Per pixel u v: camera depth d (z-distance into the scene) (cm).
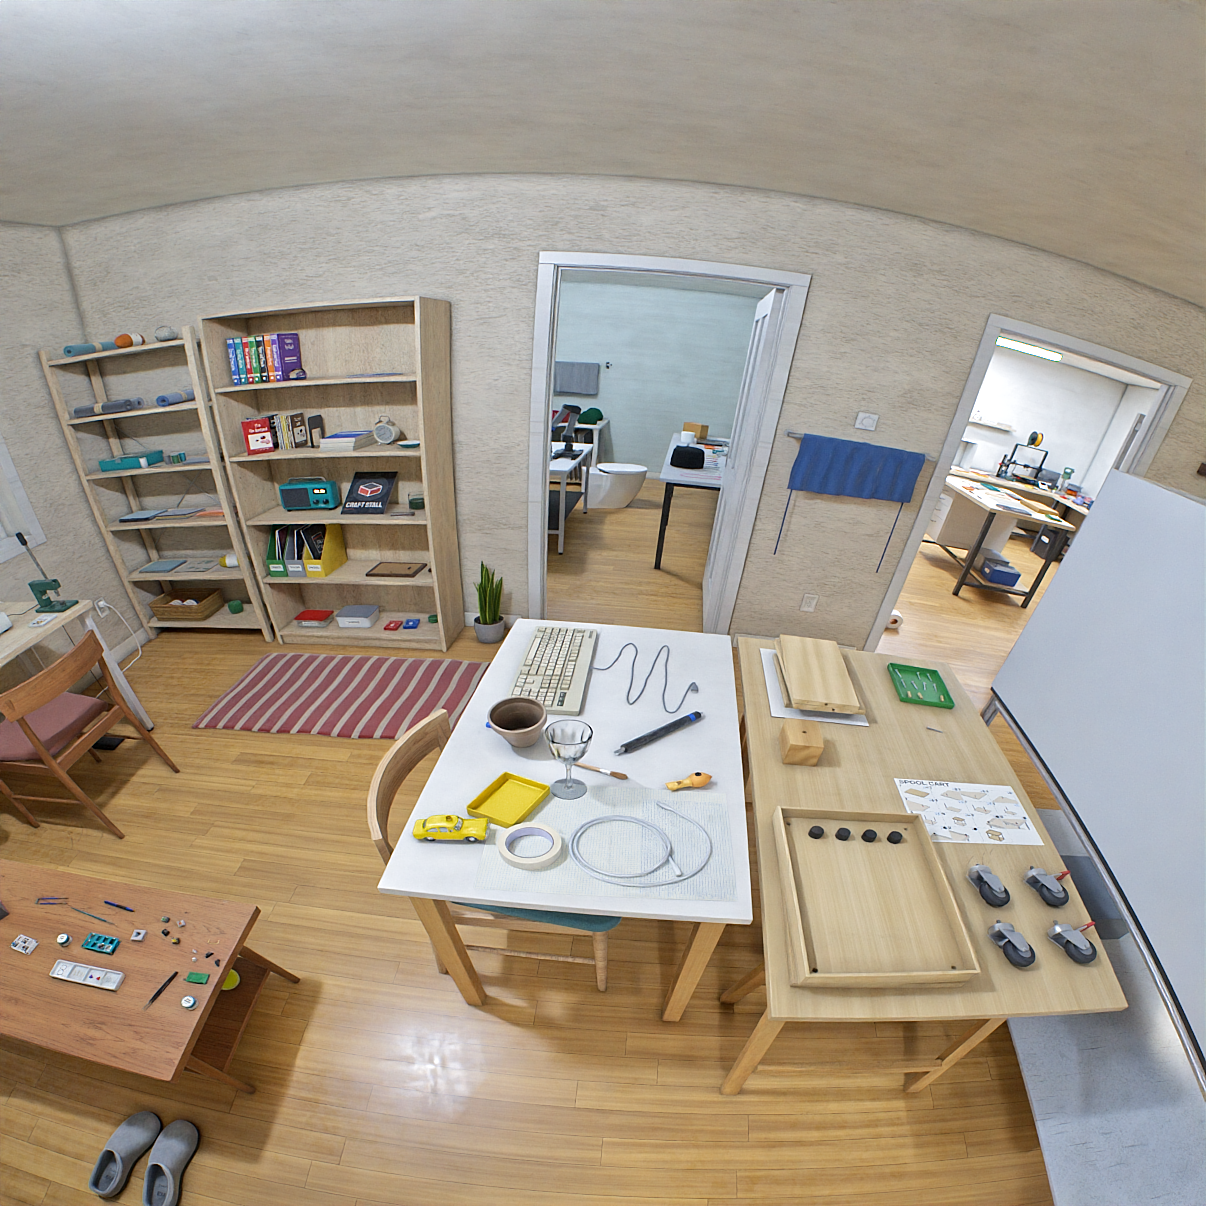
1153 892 96.6
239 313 150.8
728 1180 120.7
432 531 234.7
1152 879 97.4
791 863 105.4
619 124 95.7
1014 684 150.9
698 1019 155.4
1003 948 95.2
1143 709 104.3
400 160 117.5
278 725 229.0
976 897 106.6
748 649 170.1
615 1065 142.3
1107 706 114.9
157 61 46.7
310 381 177.2
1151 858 98.5
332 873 177.8
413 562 273.4
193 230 138.1
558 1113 130.3
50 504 187.2
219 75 55.5
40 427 166.1
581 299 457.8
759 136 97.7
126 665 254.8
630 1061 143.7
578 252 163.3
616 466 486.3
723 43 56.1
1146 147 62.9
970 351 188.7
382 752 224.6
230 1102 117.1
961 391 203.3
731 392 538.6
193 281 155.5
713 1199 116.6
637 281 420.4
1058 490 558.4
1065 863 165.8
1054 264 153.8
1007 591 424.7
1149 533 100.4
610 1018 152.9
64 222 119.8
